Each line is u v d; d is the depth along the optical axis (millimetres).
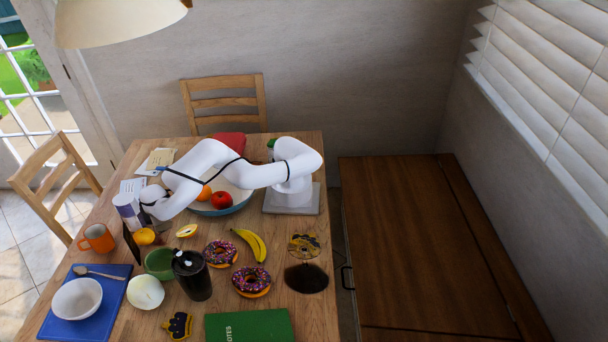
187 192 1065
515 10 1013
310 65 1876
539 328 1115
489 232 1408
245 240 1251
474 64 1243
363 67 1828
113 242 1341
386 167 1806
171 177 1089
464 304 1215
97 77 2193
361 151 2172
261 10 1741
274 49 1857
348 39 1751
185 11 813
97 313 1133
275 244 1212
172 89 2144
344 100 1970
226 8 1767
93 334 1078
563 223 1031
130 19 735
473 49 1544
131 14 734
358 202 1662
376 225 1541
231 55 1926
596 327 924
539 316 1141
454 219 1486
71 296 1177
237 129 2246
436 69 1763
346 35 1740
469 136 1612
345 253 1976
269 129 2198
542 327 1116
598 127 743
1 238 2663
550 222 1087
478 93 1513
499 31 1151
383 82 1860
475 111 1546
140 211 1230
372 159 1873
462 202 1545
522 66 980
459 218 1485
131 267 1251
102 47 2048
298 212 1286
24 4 1970
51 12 1946
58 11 782
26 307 2123
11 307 2145
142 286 1071
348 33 1732
